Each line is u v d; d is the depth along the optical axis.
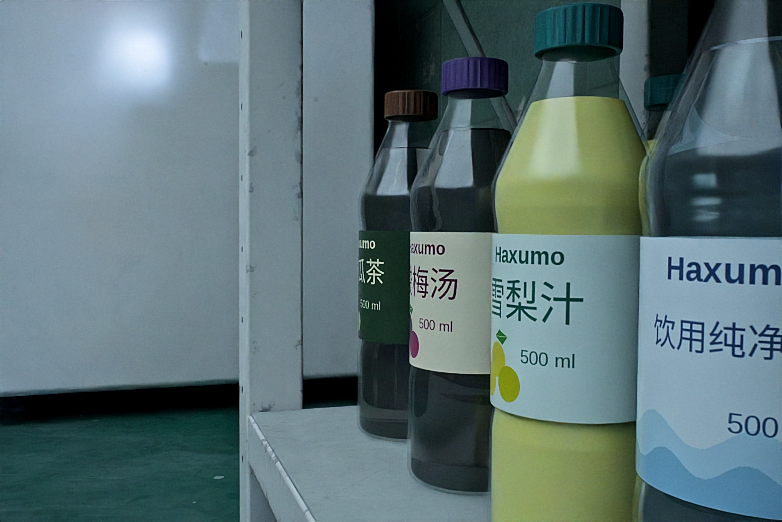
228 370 1.084
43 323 1.007
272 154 0.531
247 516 0.538
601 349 0.270
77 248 1.016
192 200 1.059
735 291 0.185
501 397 0.291
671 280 0.198
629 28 0.644
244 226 0.535
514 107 0.948
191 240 1.061
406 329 0.451
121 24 1.020
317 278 1.118
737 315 0.185
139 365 1.047
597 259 0.269
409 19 1.306
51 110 0.999
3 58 0.979
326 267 1.122
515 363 0.283
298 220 0.539
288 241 0.538
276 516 0.427
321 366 1.126
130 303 1.040
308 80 1.101
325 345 1.126
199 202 1.062
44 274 1.005
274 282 0.536
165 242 1.050
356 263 1.135
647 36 0.623
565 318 0.271
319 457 0.431
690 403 0.193
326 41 1.107
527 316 0.279
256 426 0.505
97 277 1.025
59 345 1.014
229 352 1.084
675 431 0.197
